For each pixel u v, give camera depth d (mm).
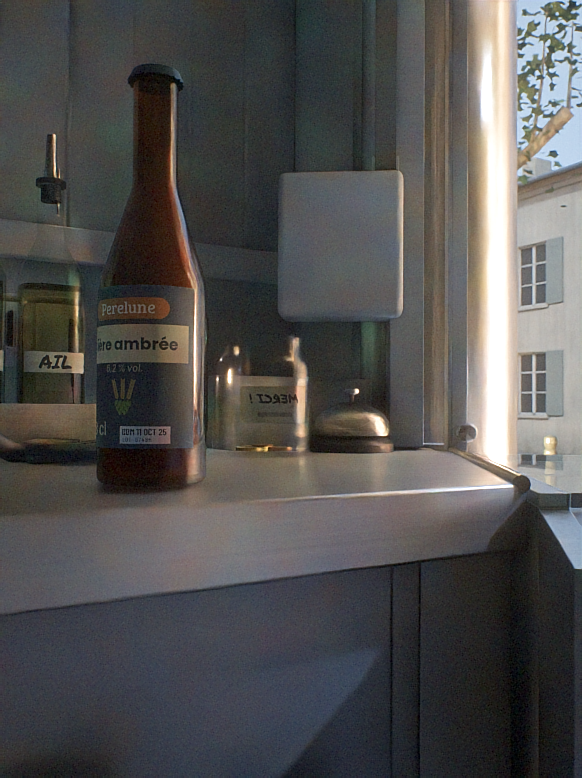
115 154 904
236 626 372
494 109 897
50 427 677
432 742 431
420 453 717
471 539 421
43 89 863
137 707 346
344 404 740
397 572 423
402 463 589
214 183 969
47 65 866
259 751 378
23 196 851
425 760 430
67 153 877
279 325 1014
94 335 889
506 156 913
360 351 909
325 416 732
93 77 892
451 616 436
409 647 426
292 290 765
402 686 423
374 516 388
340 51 935
